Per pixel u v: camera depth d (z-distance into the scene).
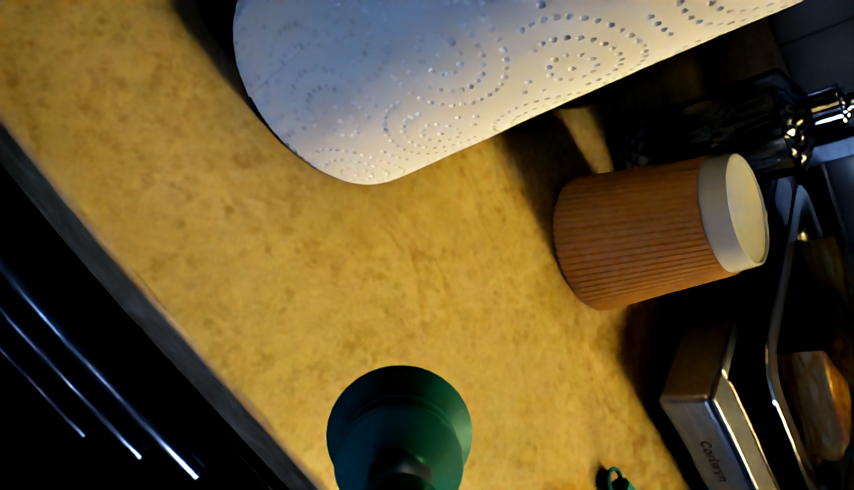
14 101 0.188
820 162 0.596
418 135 0.227
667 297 0.485
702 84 0.649
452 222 0.326
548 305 0.374
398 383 0.121
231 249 0.233
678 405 0.411
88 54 0.208
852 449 0.566
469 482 0.299
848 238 0.712
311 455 0.241
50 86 0.197
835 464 0.533
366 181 0.279
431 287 0.305
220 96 0.242
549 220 0.392
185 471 0.321
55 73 0.199
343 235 0.272
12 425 0.852
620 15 0.156
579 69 0.181
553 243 0.391
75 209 0.198
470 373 0.314
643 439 0.425
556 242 0.390
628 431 0.412
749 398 0.432
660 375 0.459
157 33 0.228
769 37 0.622
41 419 0.880
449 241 0.321
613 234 0.363
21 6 0.194
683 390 0.411
